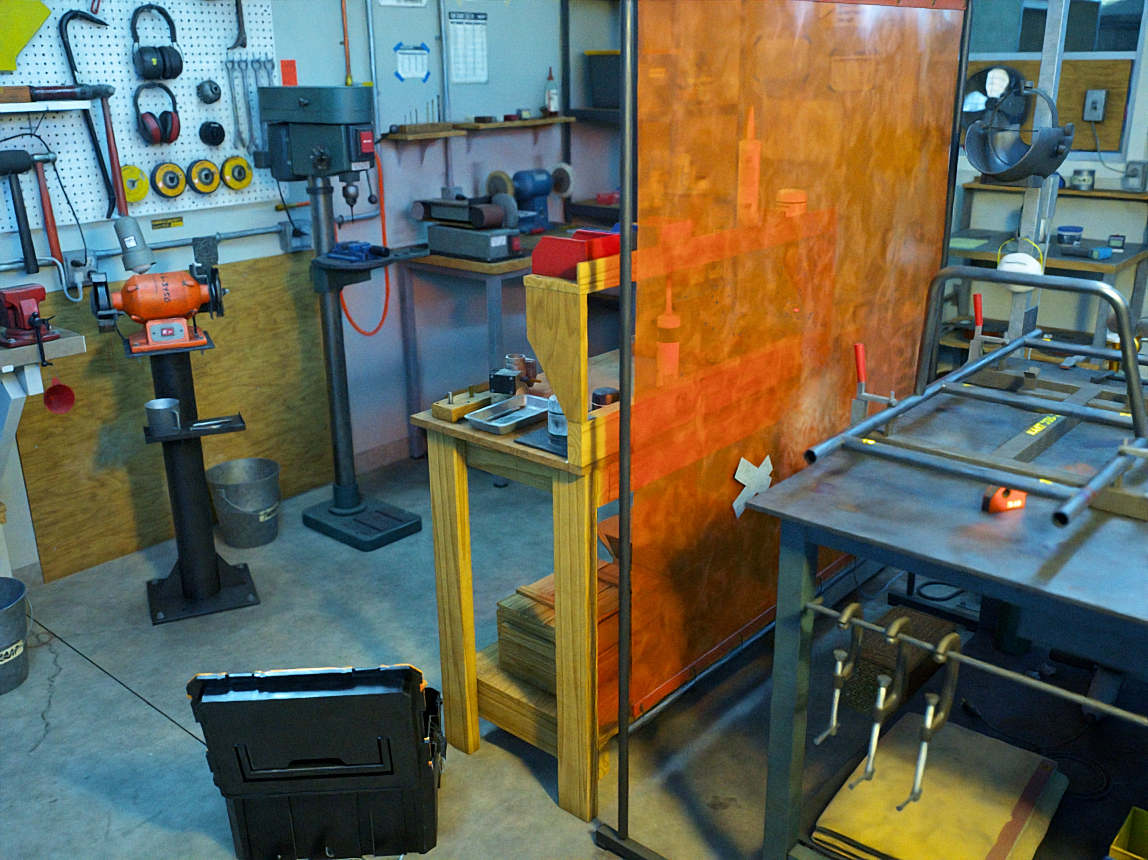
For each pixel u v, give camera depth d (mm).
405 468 4479
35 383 2758
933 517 1744
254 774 2114
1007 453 1905
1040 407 2011
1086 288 1727
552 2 4710
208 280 3244
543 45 4722
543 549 3723
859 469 1950
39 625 3261
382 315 4151
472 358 4787
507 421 2346
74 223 3318
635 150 4643
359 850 2285
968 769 2133
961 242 4273
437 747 2379
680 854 2290
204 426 3119
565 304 2007
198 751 2654
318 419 4195
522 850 2308
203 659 3063
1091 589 1504
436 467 2421
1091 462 1969
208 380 3794
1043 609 1561
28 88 3023
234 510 3689
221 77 3585
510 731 2552
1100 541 1651
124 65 3334
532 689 2538
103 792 2509
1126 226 4232
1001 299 4628
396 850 2292
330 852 2277
